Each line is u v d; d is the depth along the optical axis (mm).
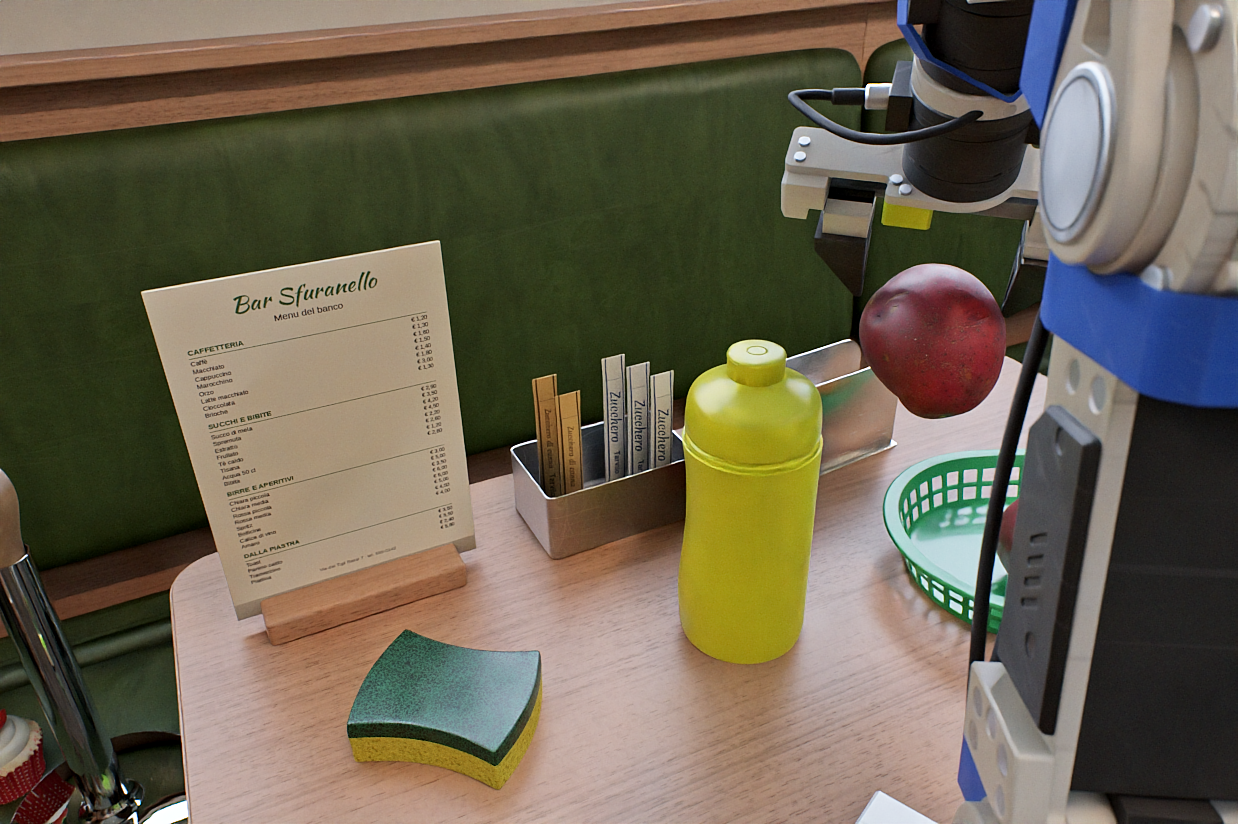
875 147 472
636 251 1153
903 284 511
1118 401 209
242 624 576
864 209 480
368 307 513
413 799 466
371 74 973
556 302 1130
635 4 1056
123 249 910
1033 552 245
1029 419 760
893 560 614
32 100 857
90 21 865
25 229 870
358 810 462
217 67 879
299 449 533
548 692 523
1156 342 187
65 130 878
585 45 1059
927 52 388
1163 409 209
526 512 645
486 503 677
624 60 1088
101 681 935
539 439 627
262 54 891
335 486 553
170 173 906
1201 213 175
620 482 613
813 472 488
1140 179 183
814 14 1171
